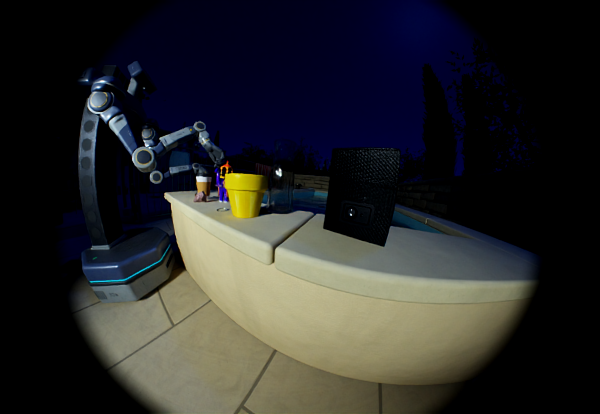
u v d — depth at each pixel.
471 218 0.438
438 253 0.120
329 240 0.179
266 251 0.150
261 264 0.199
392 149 0.138
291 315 0.193
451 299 0.057
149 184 2.706
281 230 0.204
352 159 0.181
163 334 0.164
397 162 0.136
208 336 0.245
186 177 4.207
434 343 0.073
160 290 0.324
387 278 0.094
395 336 0.110
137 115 0.228
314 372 0.192
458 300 0.052
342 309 0.147
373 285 0.099
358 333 0.139
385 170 0.149
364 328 0.134
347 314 0.144
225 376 0.136
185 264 0.513
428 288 0.072
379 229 0.162
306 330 0.185
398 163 0.136
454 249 0.122
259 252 0.154
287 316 0.198
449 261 0.094
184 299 0.351
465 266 0.073
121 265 0.171
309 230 0.215
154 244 0.364
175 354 0.129
